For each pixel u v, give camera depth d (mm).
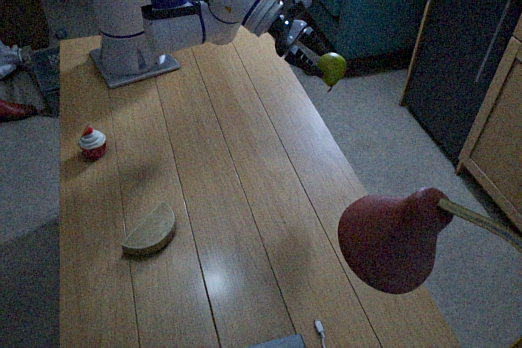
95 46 1521
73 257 953
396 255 526
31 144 2315
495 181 1899
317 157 1158
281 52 1025
